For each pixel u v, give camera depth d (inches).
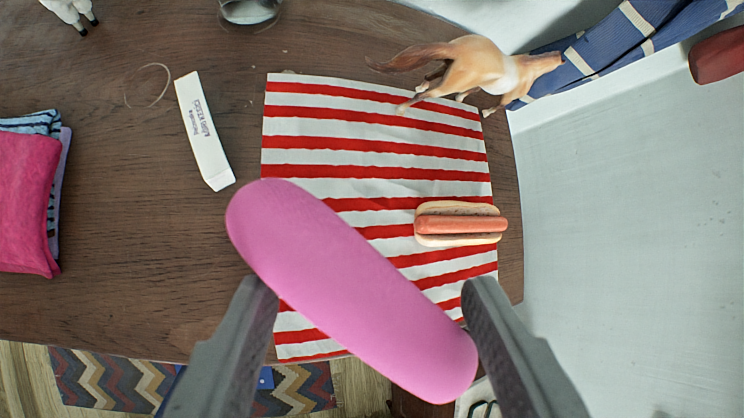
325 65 10.39
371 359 2.62
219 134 8.28
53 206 4.42
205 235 7.69
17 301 3.12
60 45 4.51
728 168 8.39
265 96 9.10
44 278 3.99
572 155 27.23
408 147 11.47
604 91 20.36
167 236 7.05
